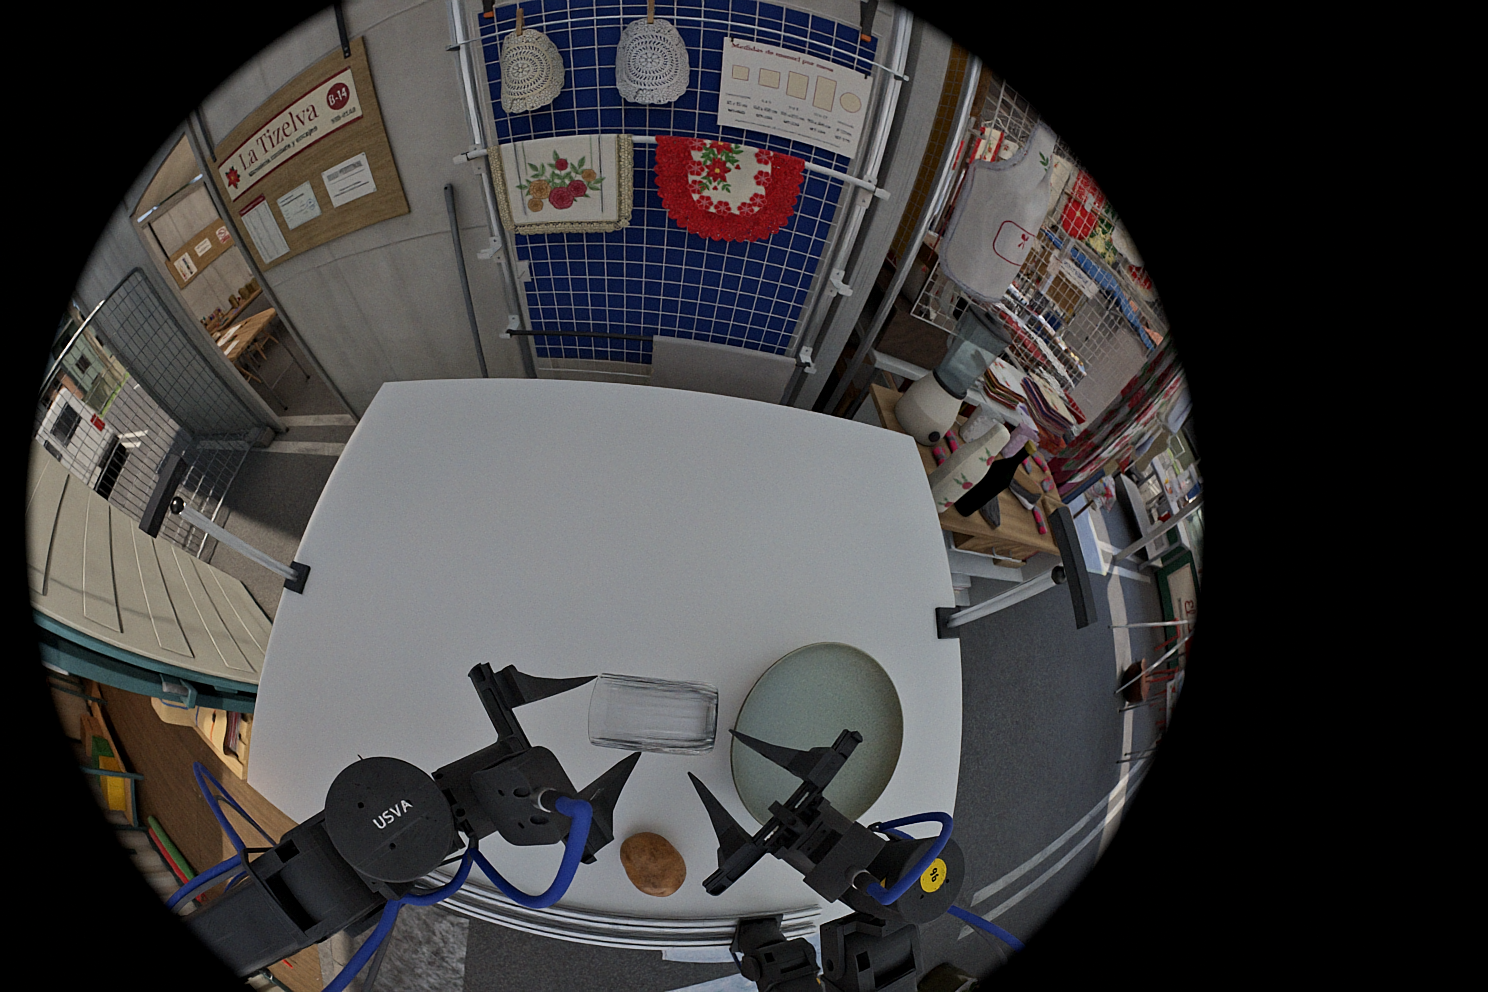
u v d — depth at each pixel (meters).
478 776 0.148
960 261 0.551
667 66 0.291
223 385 1.437
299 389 2.252
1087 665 0.990
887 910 0.091
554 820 0.128
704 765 0.429
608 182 0.525
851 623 0.508
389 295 1.060
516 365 1.378
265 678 0.461
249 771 0.367
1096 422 0.573
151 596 0.523
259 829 0.169
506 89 0.340
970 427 0.813
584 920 0.305
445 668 0.495
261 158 0.389
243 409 1.669
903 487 0.622
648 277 0.816
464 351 1.323
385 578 0.560
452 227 0.791
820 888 0.109
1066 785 0.654
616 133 0.475
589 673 0.494
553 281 0.854
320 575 0.561
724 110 0.383
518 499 0.623
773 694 0.435
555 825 0.127
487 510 0.615
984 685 1.144
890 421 0.882
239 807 0.170
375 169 0.590
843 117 0.314
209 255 1.555
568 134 0.481
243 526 1.665
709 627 0.519
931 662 0.462
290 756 0.401
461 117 0.502
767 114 0.367
